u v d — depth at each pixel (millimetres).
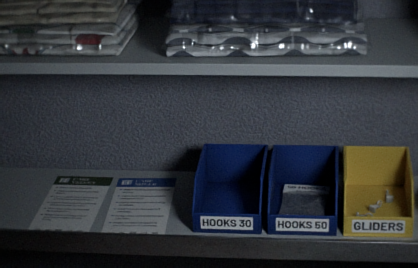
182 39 1371
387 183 1592
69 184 1647
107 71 1384
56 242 1482
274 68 1352
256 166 1608
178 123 1661
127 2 1517
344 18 1346
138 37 1478
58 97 1668
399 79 1581
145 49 1426
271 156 1666
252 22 1360
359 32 1349
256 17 1363
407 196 1520
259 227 1468
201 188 1553
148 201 1582
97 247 1476
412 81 1579
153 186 1630
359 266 1736
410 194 1464
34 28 1410
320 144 1646
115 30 1397
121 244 1469
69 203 1584
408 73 1331
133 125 1673
